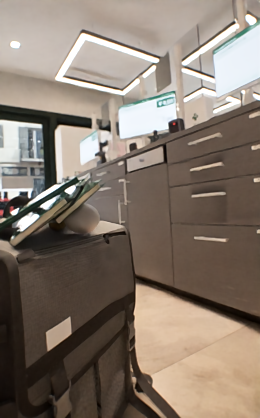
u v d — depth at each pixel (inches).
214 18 125.19
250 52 49.14
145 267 63.80
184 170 50.66
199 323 42.93
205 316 45.51
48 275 15.07
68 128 170.43
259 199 37.36
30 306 13.64
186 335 39.17
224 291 43.38
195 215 48.60
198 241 48.18
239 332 38.96
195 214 48.59
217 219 44.16
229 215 42.01
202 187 46.82
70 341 15.89
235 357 32.59
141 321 45.11
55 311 15.09
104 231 22.60
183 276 52.07
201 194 44.95
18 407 12.64
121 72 172.83
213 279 45.37
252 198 38.33
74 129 172.74
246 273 39.64
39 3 110.10
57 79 176.92
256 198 37.76
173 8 117.51
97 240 20.37
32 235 19.29
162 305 51.99
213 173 44.51
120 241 24.03
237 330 39.71
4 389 13.45
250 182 38.50
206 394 26.41
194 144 46.87
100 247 20.34
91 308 18.17
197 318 44.91
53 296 15.11
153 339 38.59
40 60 153.00
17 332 12.73
